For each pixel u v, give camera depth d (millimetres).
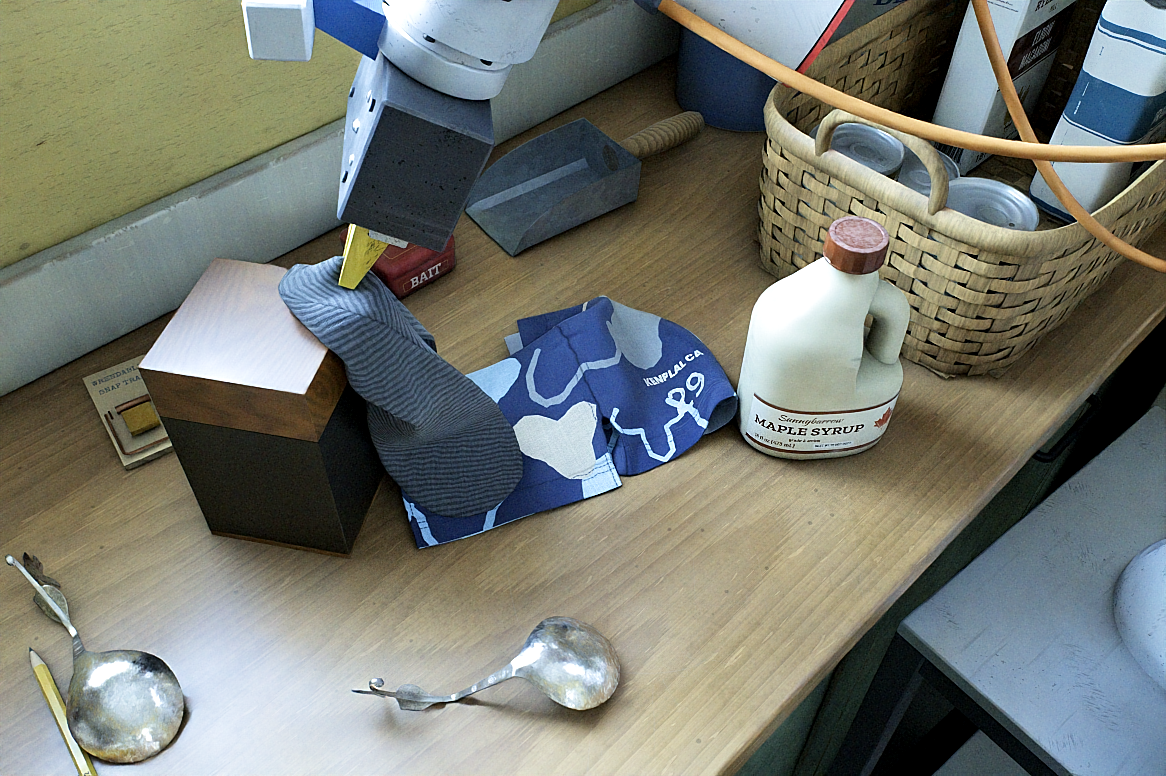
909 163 894
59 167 702
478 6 427
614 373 725
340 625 621
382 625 621
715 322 811
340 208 467
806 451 701
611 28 1000
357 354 556
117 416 726
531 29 448
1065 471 1380
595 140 925
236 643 612
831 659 617
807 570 652
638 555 658
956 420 743
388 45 456
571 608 631
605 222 898
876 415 685
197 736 573
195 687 592
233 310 580
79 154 707
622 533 670
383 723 579
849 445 701
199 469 611
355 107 510
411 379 587
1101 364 784
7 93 652
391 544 662
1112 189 859
